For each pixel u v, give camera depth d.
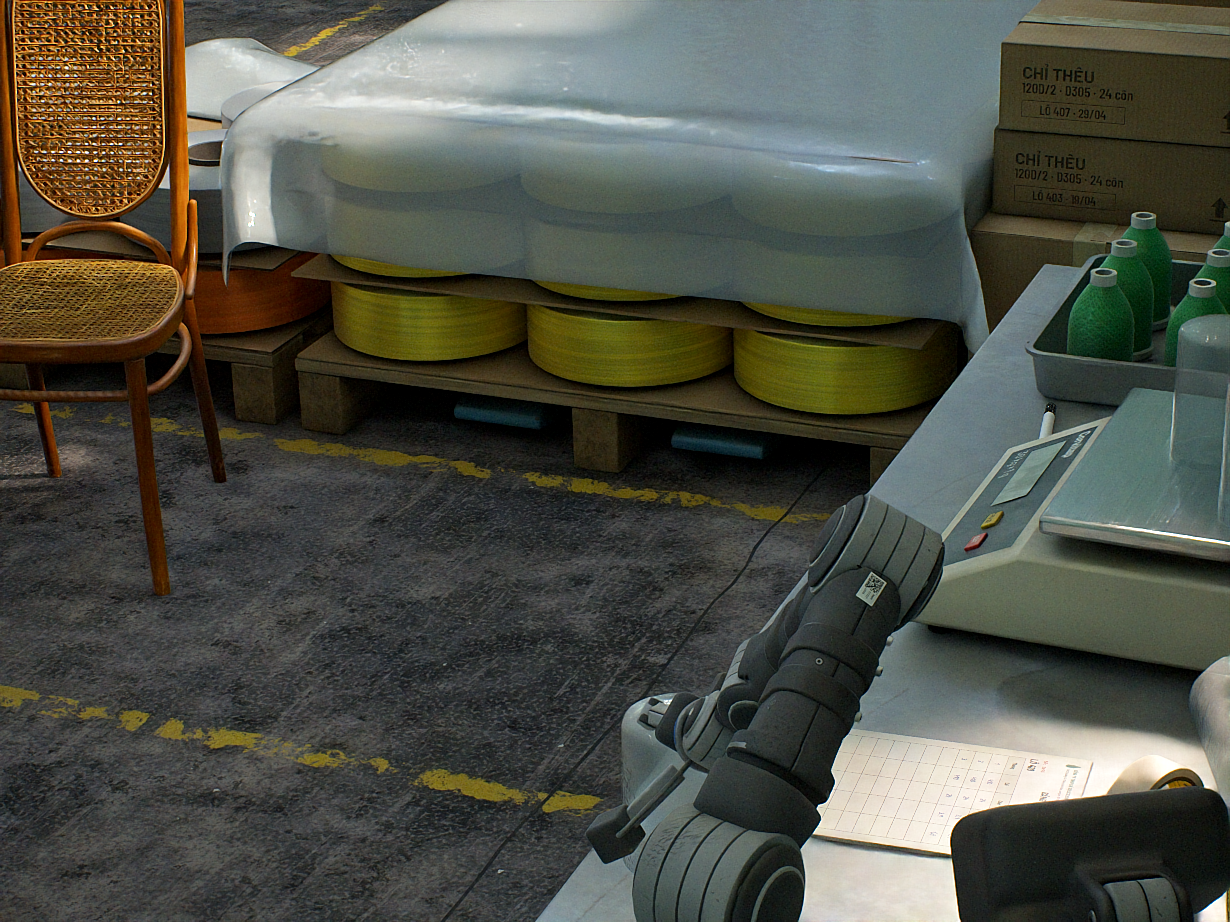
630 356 4.289
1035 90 3.950
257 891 3.243
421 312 4.408
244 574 4.059
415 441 4.515
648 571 4.029
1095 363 2.459
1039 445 2.267
